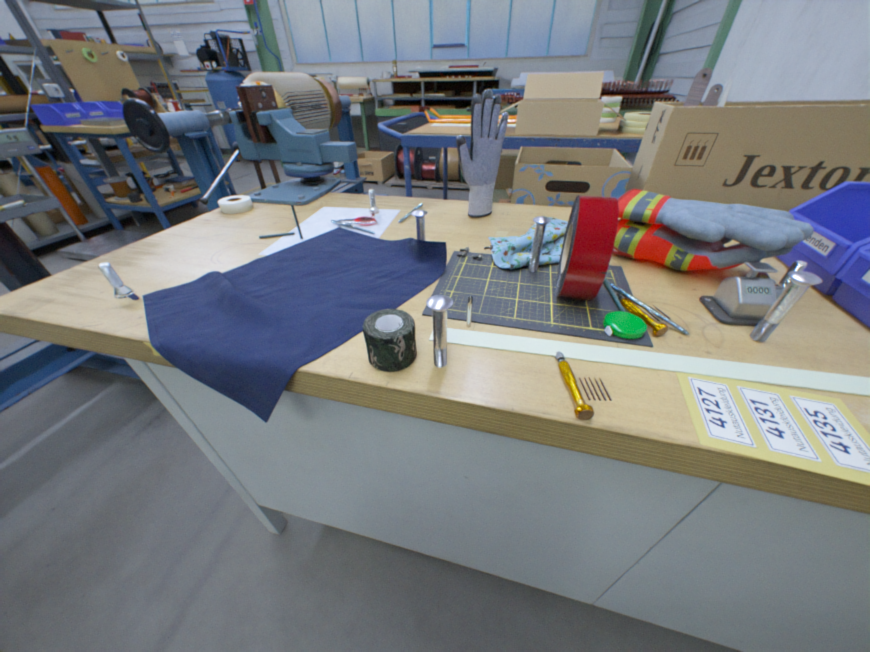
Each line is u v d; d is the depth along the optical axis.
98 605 0.889
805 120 0.692
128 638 0.836
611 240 0.388
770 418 0.318
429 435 0.475
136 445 1.271
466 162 0.696
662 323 0.413
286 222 0.773
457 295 0.501
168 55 5.245
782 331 0.425
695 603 0.583
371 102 4.569
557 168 0.858
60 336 0.480
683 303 0.479
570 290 0.436
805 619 0.519
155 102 2.942
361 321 0.453
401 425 0.477
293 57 4.944
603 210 0.398
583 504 0.482
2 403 1.164
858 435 0.302
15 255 1.170
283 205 0.877
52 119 2.405
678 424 0.315
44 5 5.367
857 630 0.499
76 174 2.795
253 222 0.776
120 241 2.673
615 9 3.812
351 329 0.439
